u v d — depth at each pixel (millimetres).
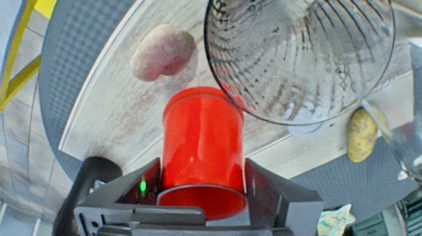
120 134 244
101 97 192
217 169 136
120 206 77
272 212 95
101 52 149
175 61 134
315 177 323
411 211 1228
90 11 113
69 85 177
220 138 152
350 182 337
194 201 198
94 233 80
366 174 309
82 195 238
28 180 1966
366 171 299
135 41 141
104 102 199
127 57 154
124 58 155
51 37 125
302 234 84
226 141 153
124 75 171
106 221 79
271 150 262
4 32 137
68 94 187
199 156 140
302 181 336
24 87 863
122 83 179
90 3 107
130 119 222
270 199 98
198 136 150
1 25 126
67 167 322
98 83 177
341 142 235
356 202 432
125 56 153
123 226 75
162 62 123
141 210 76
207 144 146
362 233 1680
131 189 97
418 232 1222
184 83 181
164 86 184
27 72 340
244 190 144
